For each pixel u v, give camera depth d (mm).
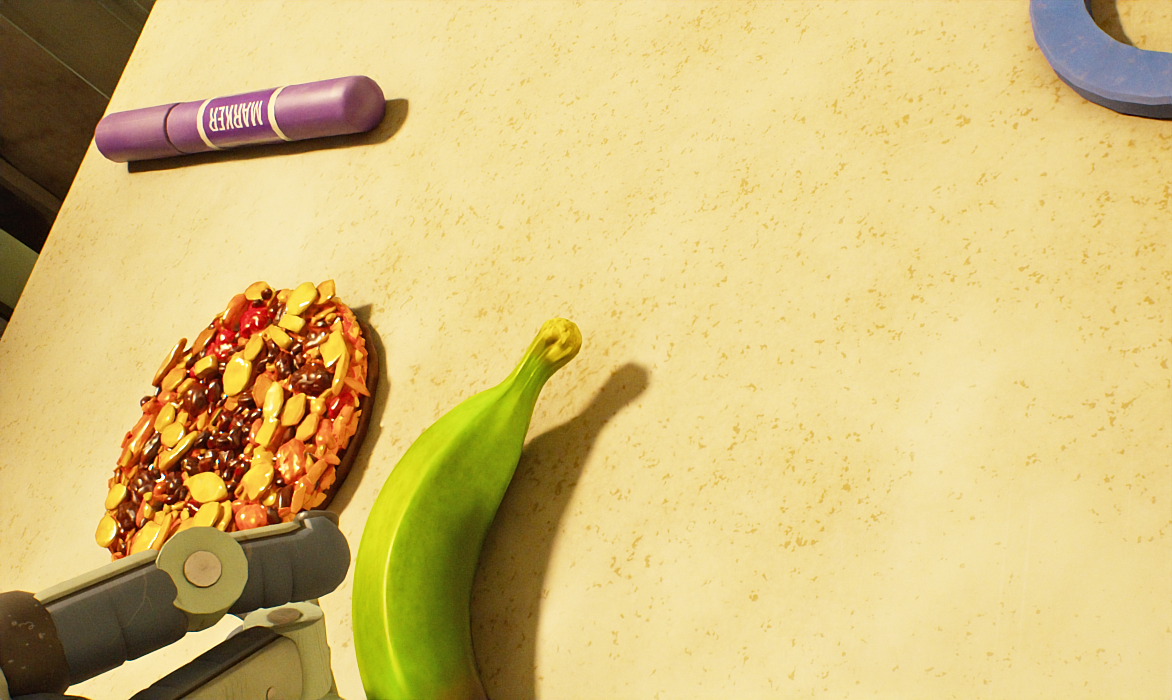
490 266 389
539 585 323
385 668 304
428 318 393
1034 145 304
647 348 340
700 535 304
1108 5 311
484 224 400
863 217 321
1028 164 302
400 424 378
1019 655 251
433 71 454
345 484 379
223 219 484
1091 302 277
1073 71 299
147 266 498
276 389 399
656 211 362
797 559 287
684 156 366
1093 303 277
